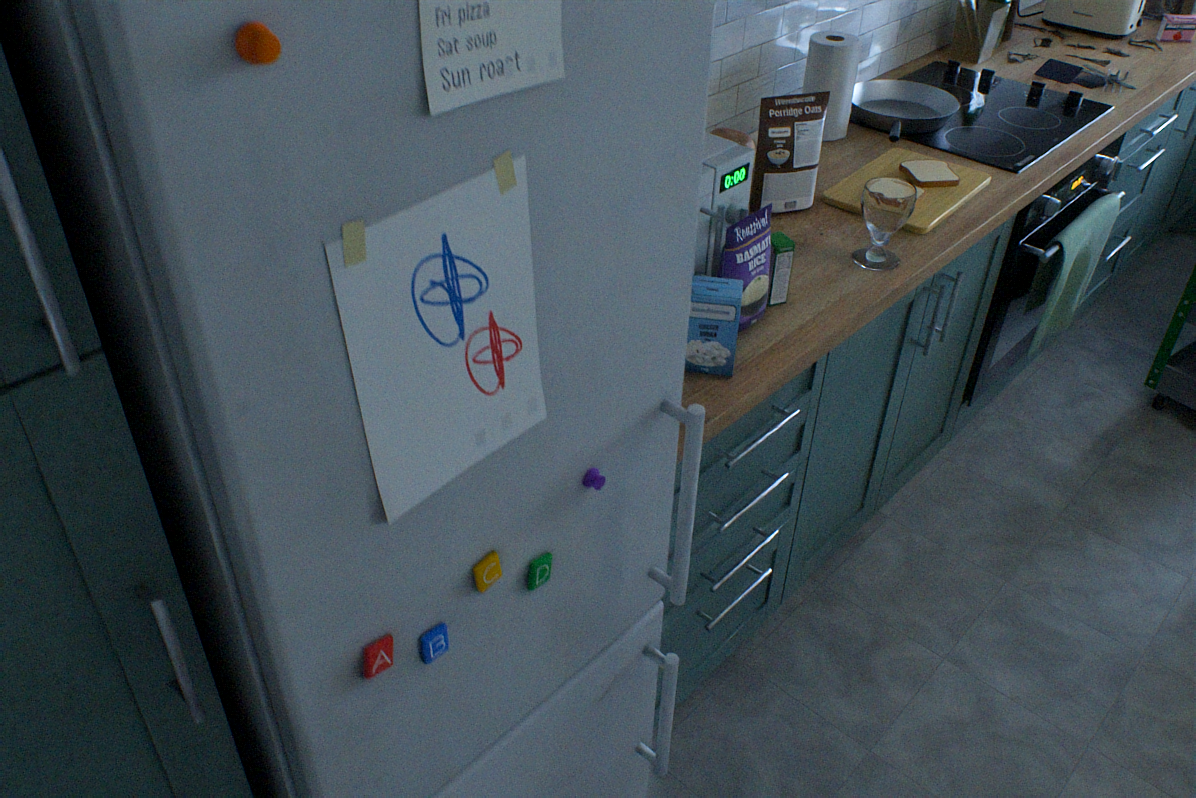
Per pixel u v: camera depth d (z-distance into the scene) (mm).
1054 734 2110
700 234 1641
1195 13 3193
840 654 2271
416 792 1191
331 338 792
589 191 955
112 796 953
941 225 2018
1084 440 2919
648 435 1244
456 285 872
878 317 1893
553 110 871
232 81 639
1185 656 2283
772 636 2309
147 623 885
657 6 915
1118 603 2410
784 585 2151
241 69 641
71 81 641
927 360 2252
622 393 1156
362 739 1060
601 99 912
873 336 1938
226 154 658
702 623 1906
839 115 2335
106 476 791
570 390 1074
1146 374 3200
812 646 2288
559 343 1023
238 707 1103
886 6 2622
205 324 701
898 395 2179
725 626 2007
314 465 837
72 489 774
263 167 682
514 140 851
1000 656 2274
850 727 2115
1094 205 2510
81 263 795
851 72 2284
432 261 838
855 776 2021
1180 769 2047
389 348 844
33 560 784
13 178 607
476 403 961
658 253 1088
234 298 709
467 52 770
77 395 744
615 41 893
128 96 598
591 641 1370
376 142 744
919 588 2438
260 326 736
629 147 972
